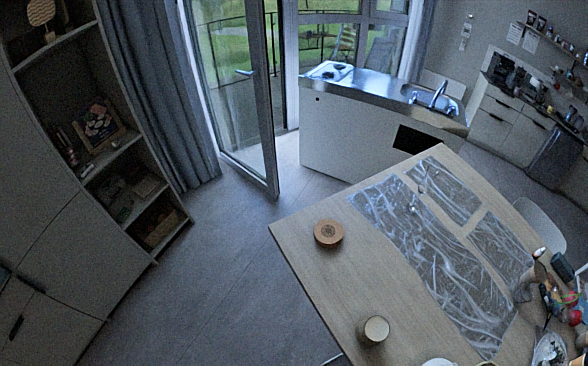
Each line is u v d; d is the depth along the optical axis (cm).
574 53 91.6
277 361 108.6
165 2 90.7
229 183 199.0
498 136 205.1
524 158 195.0
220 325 122.0
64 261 75.8
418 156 104.5
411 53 215.5
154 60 116.4
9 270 43.6
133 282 126.5
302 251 73.7
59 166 64.9
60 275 73.9
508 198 179.5
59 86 73.7
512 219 76.8
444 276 64.4
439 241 73.3
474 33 178.6
